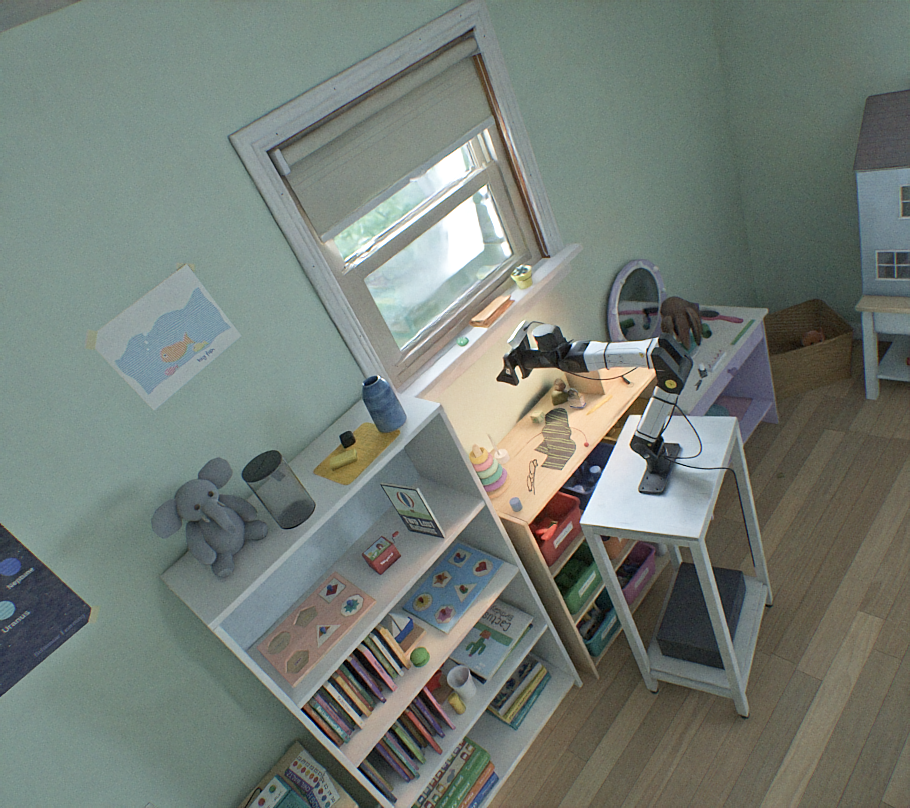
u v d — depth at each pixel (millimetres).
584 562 2398
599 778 2154
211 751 1815
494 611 2295
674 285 2954
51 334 1386
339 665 1653
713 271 3161
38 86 1296
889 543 2386
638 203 2667
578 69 2298
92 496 1496
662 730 2193
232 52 1526
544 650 2417
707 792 2001
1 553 1396
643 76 2543
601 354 1674
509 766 2230
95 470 1490
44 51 1293
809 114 2779
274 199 1638
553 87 2232
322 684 1629
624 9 2402
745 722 2111
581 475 2434
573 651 2392
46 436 1413
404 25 1812
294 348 1764
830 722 2016
